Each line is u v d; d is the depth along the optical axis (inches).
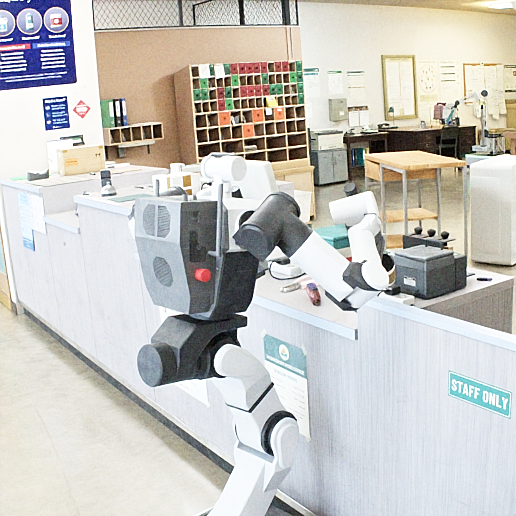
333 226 104.32
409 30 502.32
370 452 81.41
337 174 455.31
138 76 296.62
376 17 483.24
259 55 327.76
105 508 108.59
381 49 490.22
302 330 89.29
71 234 158.57
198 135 308.85
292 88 321.20
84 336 164.94
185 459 123.42
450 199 371.38
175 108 308.82
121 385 153.44
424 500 74.77
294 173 328.01
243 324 76.19
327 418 88.32
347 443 85.72
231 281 71.73
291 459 82.44
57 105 213.23
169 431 134.57
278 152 331.81
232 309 73.63
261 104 315.35
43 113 211.21
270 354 96.59
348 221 75.56
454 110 481.59
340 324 81.43
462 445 68.55
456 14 527.33
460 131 483.26
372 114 494.79
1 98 203.15
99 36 283.80
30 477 118.84
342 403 85.09
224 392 80.89
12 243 208.96
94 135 221.73
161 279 71.88
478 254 237.54
